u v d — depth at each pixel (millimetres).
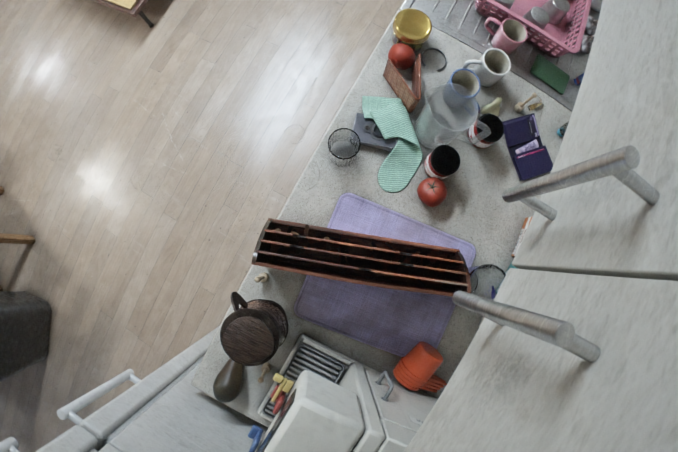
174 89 1855
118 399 731
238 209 1816
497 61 957
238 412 991
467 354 347
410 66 966
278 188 1825
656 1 250
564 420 178
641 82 250
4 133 1832
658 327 147
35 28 1883
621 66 293
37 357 1631
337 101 1857
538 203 316
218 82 1859
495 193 974
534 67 996
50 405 1723
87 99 1849
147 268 1790
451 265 904
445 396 339
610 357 172
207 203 1816
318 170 973
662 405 120
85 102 1848
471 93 956
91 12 1889
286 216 964
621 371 158
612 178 250
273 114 1850
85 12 1890
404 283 876
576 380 189
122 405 719
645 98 238
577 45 910
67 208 1806
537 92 997
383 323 945
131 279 1785
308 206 967
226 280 1792
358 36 1884
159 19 1885
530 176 964
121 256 1793
